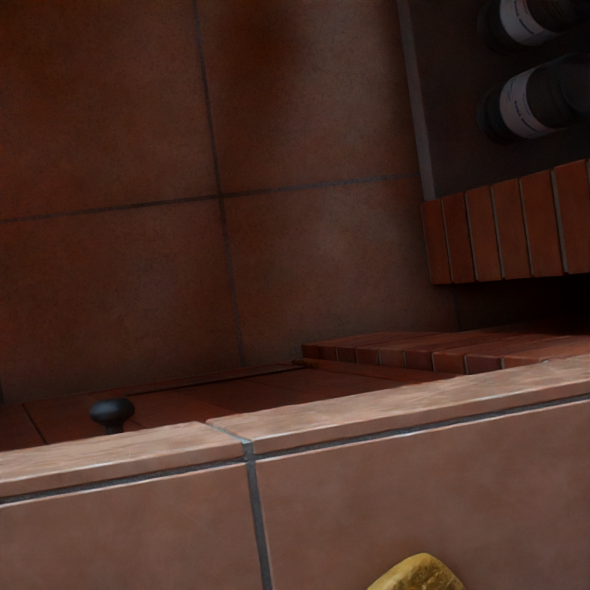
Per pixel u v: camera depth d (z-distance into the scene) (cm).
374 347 125.8
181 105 149.4
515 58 158.9
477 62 157.2
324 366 131.9
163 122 148.7
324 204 154.6
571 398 50.5
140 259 147.4
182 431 51.6
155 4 148.8
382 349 122.3
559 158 160.4
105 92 146.7
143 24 148.3
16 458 49.5
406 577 46.6
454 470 48.7
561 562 50.0
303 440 46.9
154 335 147.6
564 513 50.1
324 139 154.9
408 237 157.9
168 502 45.2
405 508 48.0
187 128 149.6
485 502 49.0
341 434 47.4
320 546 46.9
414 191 158.4
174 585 45.1
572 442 50.3
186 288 149.0
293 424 48.9
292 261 153.1
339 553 47.1
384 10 157.9
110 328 146.0
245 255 151.3
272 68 153.1
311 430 47.0
